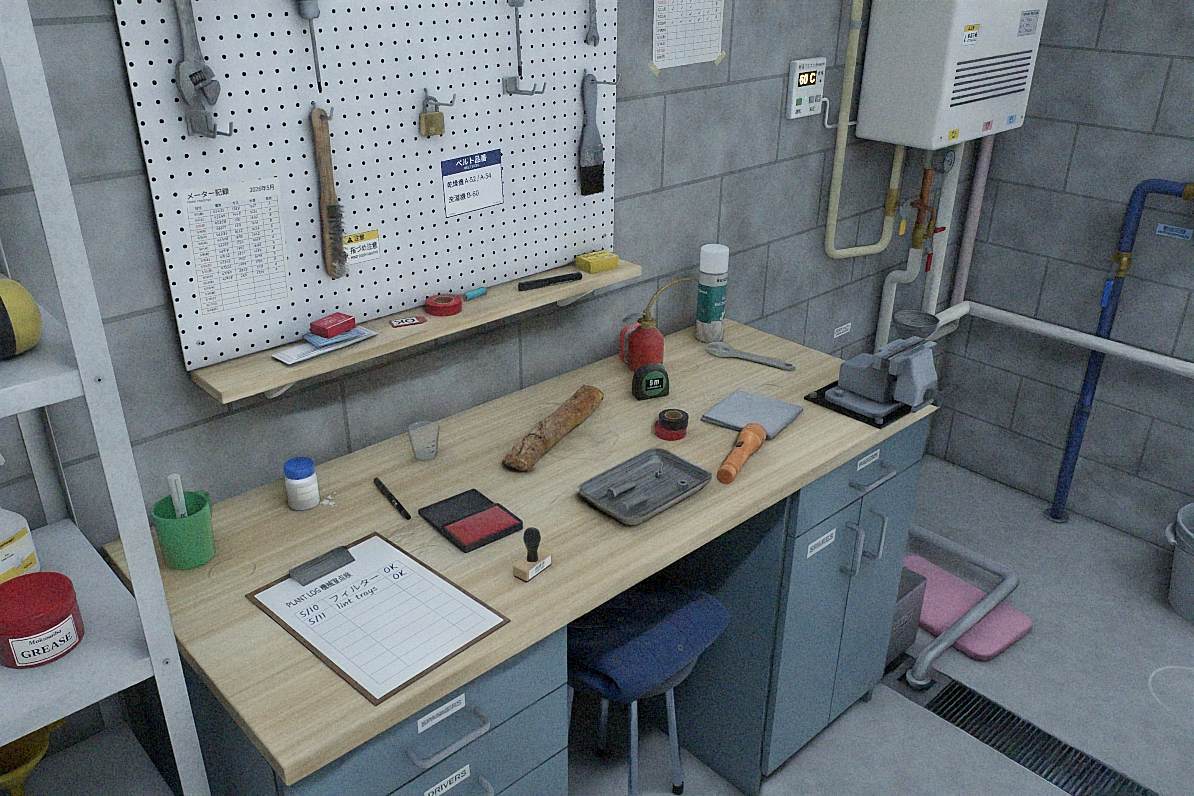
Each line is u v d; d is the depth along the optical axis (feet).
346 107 4.986
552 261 6.315
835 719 7.691
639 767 7.244
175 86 4.391
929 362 6.165
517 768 4.773
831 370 6.912
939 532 10.052
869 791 7.059
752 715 6.695
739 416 6.164
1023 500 10.618
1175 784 7.139
